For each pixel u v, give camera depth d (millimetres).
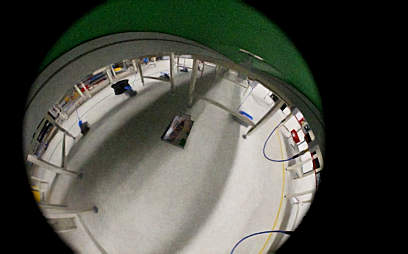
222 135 791
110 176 540
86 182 460
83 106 1315
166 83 1550
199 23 81
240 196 446
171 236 313
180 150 698
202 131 817
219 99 1219
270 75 364
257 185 465
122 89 1318
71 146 662
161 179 561
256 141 744
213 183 536
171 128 826
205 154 675
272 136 791
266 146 696
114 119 931
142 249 216
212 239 271
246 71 268
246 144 724
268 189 407
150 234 313
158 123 875
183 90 1342
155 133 799
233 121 920
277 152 627
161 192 507
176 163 634
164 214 415
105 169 568
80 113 1136
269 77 389
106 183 500
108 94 1456
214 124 877
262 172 526
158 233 324
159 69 2515
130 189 502
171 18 66
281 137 781
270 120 1029
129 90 1188
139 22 65
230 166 603
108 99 1297
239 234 239
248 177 526
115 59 139
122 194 471
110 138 760
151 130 820
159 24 96
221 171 585
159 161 641
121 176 552
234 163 616
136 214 397
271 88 216
